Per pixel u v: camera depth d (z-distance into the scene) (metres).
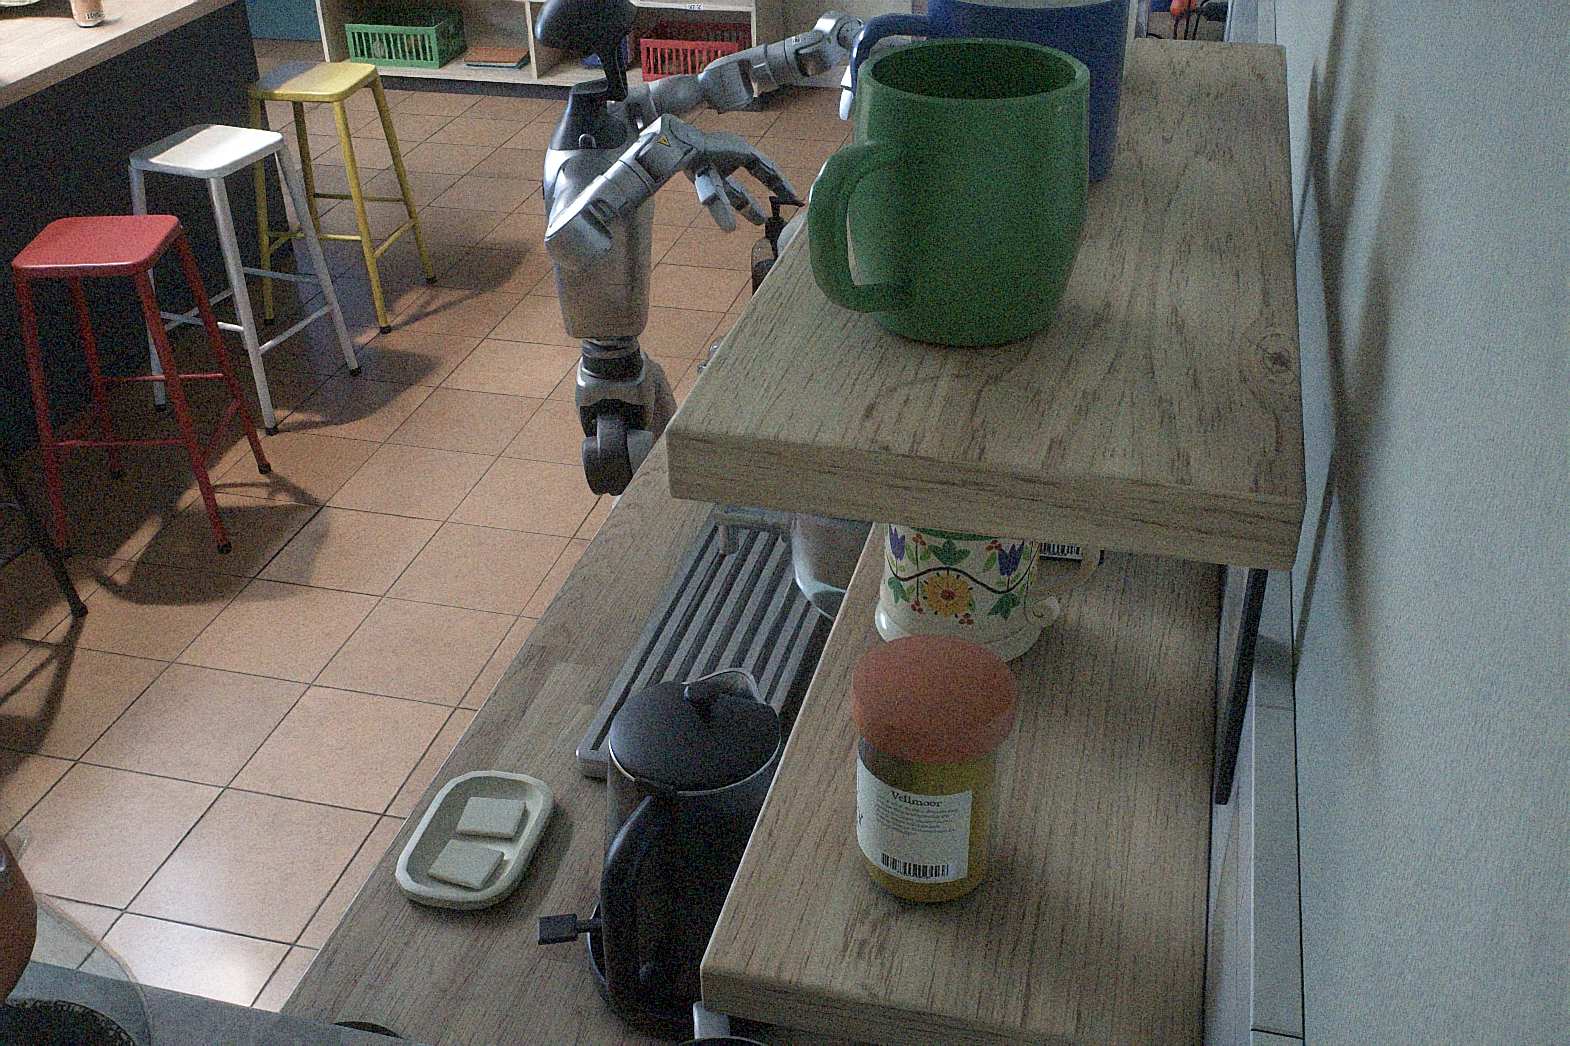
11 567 3.344
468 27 6.409
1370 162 0.544
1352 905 0.390
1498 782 0.260
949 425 0.502
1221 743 0.625
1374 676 0.400
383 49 6.269
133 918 2.474
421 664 3.023
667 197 5.161
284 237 4.239
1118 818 0.707
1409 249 0.430
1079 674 0.796
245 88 4.472
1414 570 0.361
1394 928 0.333
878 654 0.648
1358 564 0.453
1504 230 0.309
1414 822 0.325
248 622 3.154
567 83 6.005
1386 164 0.501
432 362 4.147
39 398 3.200
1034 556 0.787
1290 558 0.472
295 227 4.431
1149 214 0.654
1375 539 0.426
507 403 3.940
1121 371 0.531
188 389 4.042
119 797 2.716
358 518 3.485
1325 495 0.556
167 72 4.124
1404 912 0.324
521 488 3.582
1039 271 0.531
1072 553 0.880
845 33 2.253
